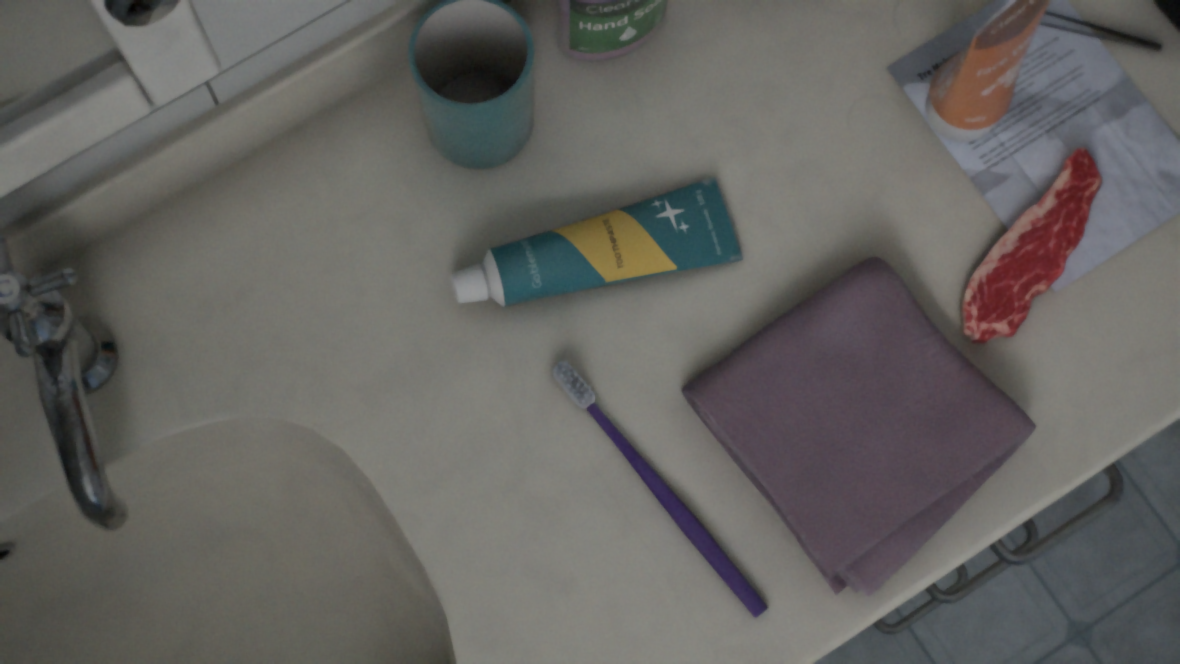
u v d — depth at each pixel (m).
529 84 0.956
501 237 1.019
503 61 1.017
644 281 1.012
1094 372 0.998
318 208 1.023
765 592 0.962
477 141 0.981
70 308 1.005
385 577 1.079
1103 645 1.767
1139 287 1.013
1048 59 1.052
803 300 1.009
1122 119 1.041
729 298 1.009
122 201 0.989
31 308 0.877
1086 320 1.007
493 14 0.963
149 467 1.019
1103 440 0.987
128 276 1.011
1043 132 1.039
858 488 0.957
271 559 1.104
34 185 0.935
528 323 1.004
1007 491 0.979
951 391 0.972
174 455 1.020
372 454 0.982
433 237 1.018
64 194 0.961
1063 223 1.011
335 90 1.025
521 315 1.006
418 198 1.025
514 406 0.990
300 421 0.990
